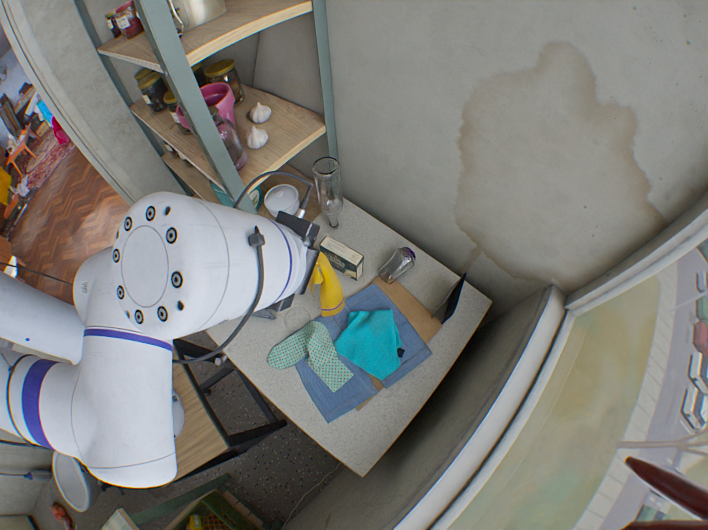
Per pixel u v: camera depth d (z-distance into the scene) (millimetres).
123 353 183
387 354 651
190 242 144
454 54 338
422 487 419
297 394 633
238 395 1390
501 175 460
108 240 1821
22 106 2530
